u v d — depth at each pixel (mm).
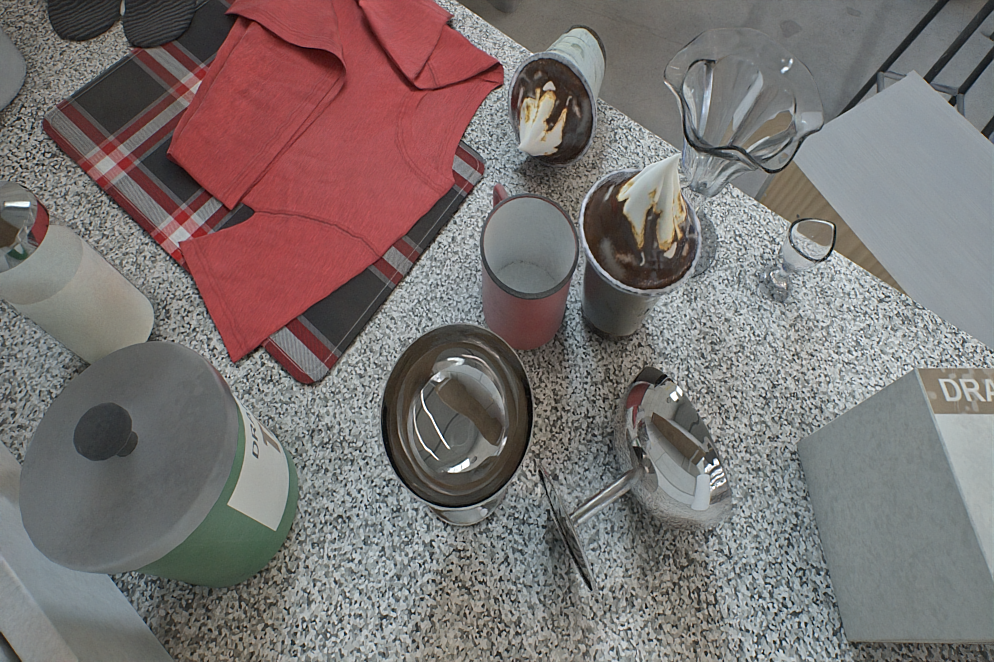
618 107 1832
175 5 597
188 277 470
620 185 368
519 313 401
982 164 800
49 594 303
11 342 440
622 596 381
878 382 455
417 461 342
